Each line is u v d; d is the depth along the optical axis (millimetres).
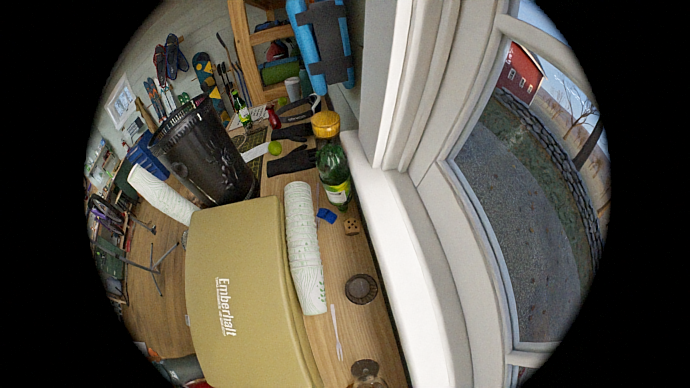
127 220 954
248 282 252
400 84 152
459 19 66
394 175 272
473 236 138
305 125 653
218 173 309
